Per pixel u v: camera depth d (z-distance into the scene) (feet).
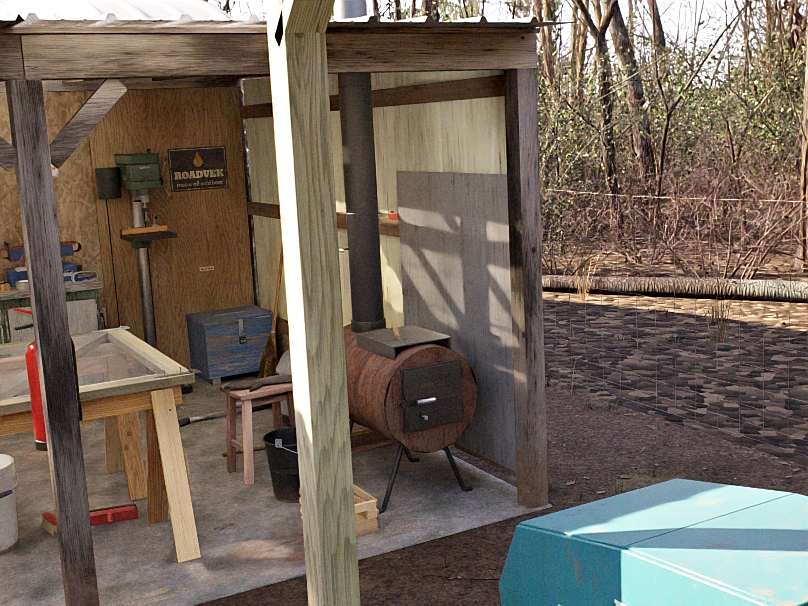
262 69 11.639
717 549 6.078
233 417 16.368
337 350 6.815
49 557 13.514
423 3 57.527
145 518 14.725
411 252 16.710
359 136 15.002
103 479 16.513
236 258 23.795
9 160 10.508
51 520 14.323
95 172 21.508
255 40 11.555
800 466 15.495
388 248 17.934
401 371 13.900
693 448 16.584
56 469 11.049
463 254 15.271
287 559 13.066
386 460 16.735
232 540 13.767
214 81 23.098
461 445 16.060
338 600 7.070
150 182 21.134
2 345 15.469
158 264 22.914
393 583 12.263
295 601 11.930
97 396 12.441
